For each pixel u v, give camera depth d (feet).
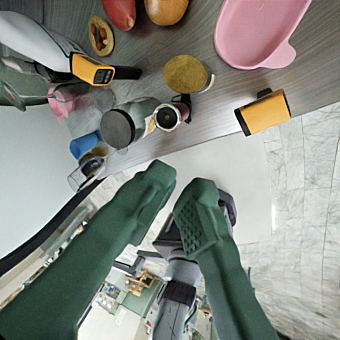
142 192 0.246
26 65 1.006
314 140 2.656
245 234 1.863
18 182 1.581
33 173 1.757
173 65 0.670
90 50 1.105
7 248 1.410
